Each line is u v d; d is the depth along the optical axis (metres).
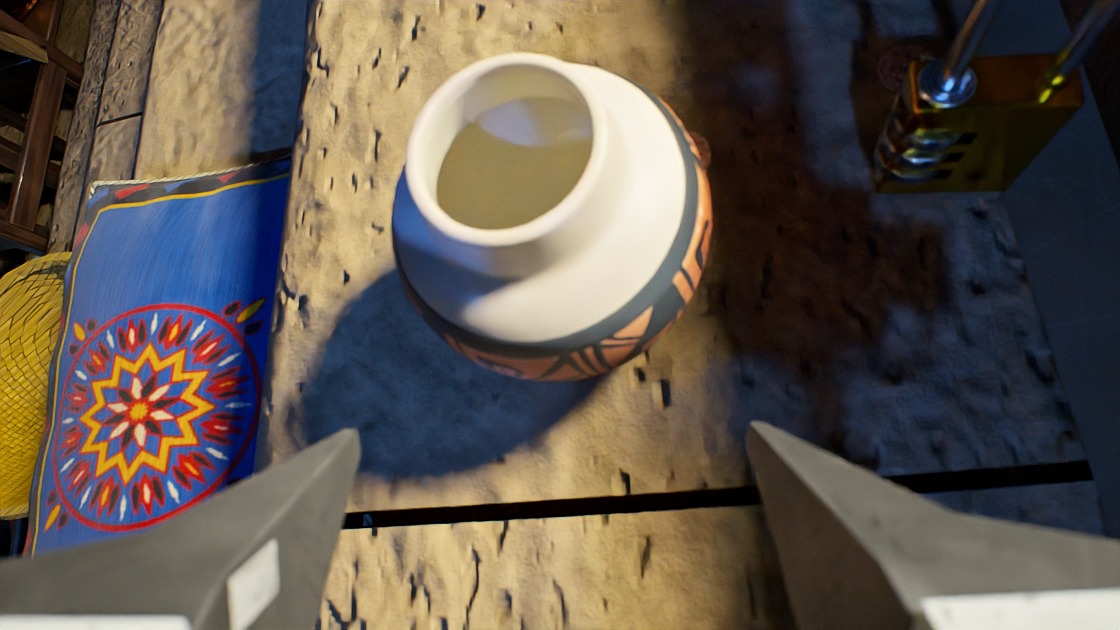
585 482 0.208
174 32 0.596
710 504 0.215
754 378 0.204
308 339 0.247
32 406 0.704
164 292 0.398
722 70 0.237
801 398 0.200
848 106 0.222
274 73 0.550
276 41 0.560
